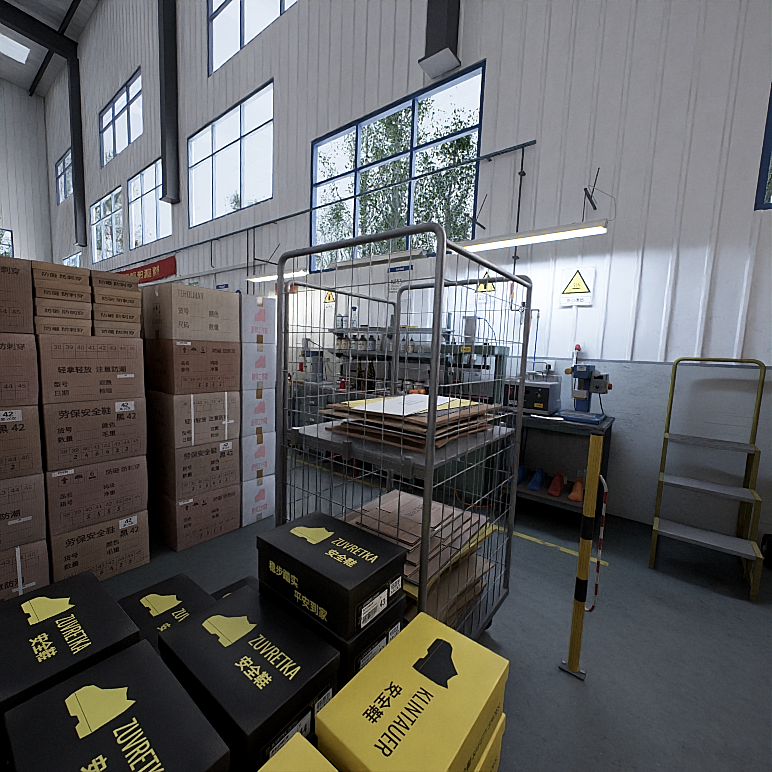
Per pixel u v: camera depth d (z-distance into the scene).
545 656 1.513
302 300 5.050
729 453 2.467
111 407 1.829
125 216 8.847
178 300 2.028
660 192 2.624
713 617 1.783
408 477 1.023
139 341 1.902
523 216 3.211
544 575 2.070
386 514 1.506
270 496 2.638
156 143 7.611
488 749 0.680
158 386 2.180
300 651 0.736
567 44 2.927
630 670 1.461
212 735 0.572
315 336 4.956
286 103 5.016
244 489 2.465
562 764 1.115
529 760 1.122
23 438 1.589
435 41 3.371
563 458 3.108
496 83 3.269
